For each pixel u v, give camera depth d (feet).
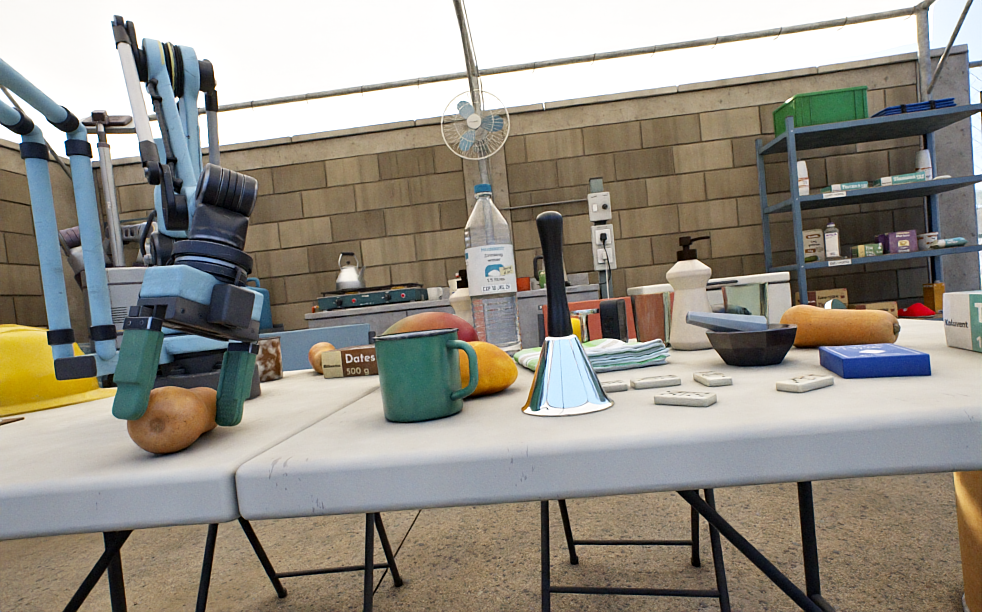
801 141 10.399
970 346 1.857
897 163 11.606
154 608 5.517
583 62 11.709
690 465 1.216
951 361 1.708
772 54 11.545
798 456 1.196
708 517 2.427
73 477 1.368
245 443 1.557
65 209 12.477
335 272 12.696
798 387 1.472
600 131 12.072
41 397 2.962
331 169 12.595
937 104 9.812
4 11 9.254
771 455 1.201
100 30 9.688
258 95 12.107
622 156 12.055
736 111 11.817
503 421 1.508
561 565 5.532
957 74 11.436
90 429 2.106
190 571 6.278
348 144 12.534
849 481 6.938
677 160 11.964
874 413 1.204
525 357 2.669
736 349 1.978
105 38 9.898
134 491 1.326
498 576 5.440
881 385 1.467
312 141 12.599
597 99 11.976
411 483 1.269
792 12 10.878
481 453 1.259
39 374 2.970
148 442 1.454
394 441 1.400
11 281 11.064
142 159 1.872
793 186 9.806
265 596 5.512
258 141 12.631
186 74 2.262
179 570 6.337
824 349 1.819
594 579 5.192
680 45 11.466
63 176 12.521
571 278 11.613
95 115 8.925
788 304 9.525
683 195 11.990
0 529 1.358
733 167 11.894
